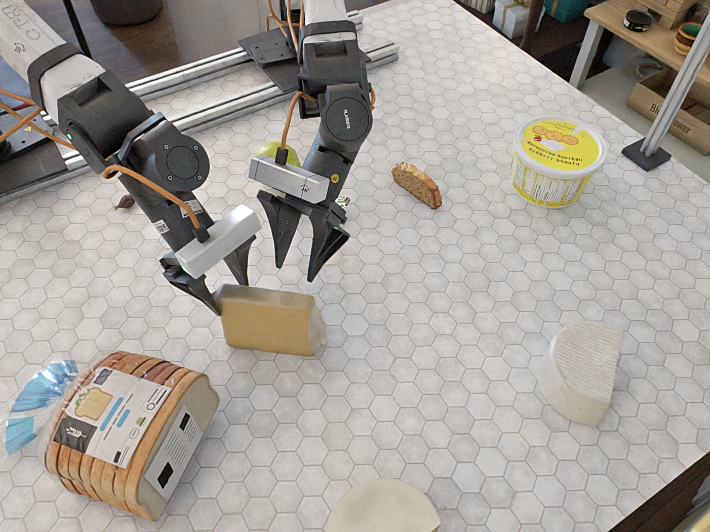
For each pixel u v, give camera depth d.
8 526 0.686
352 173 1.045
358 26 1.316
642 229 0.971
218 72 1.205
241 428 0.760
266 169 0.674
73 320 0.857
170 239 0.674
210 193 1.013
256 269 0.915
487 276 0.910
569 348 0.762
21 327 0.849
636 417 0.773
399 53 1.270
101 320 0.857
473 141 1.099
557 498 0.710
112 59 2.665
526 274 0.913
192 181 0.605
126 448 0.633
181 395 0.669
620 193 1.020
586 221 0.981
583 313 0.870
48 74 0.614
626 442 0.752
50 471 0.656
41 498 0.705
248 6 2.130
